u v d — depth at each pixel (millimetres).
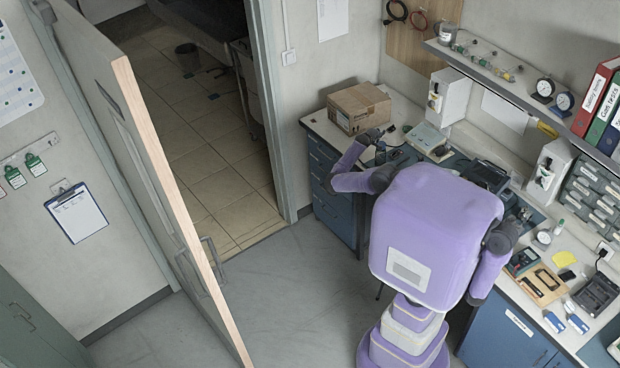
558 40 1681
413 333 2253
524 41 1813
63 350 2233
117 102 1186
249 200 3504
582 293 1988
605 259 2084
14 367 1466
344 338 2952
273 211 3446
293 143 2785
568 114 1685
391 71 2635
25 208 1962
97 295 2686
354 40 2421
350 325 2994
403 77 2588
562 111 1692
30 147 1755
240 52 2986
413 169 1652
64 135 1834
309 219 3404
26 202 1944
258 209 3458
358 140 2004
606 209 1846
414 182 1612
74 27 1089
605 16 1451
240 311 3050
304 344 2936
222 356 2903
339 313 3035
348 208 2796
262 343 2942
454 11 1974
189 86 4273
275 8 1984
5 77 1472
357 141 2006
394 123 2560
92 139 1930
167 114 4062
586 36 1570
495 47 1938
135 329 2999
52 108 1704
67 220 2139
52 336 2183
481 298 1809
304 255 3252
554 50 1728
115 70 990
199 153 3777
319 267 3203
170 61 4532
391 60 2570
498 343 2325
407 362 2390
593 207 1909
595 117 1520
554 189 2001
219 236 3344
